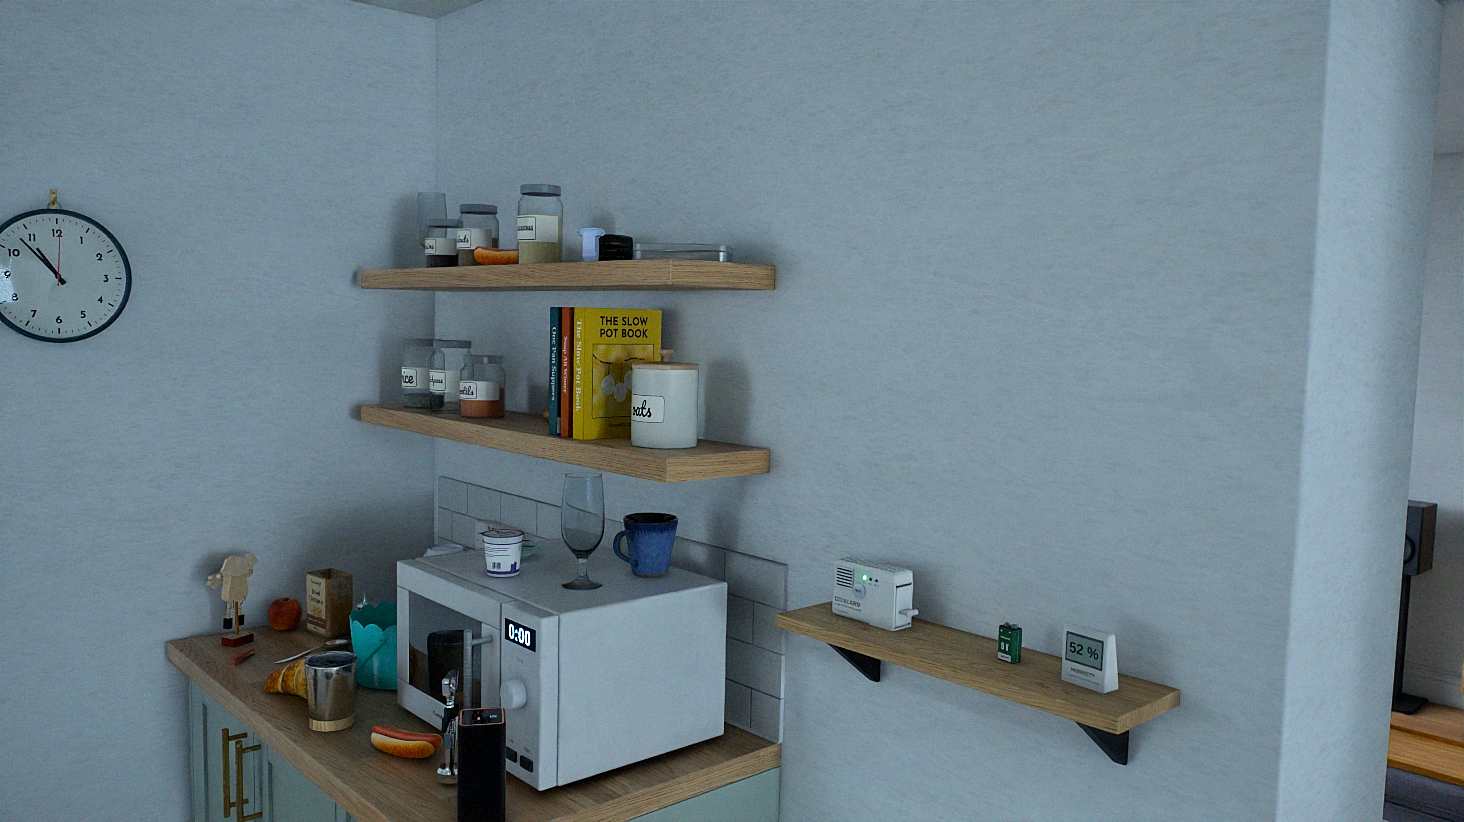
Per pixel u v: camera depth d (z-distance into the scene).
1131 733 1.354
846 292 1.673
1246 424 1.236
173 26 2.217
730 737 1.830
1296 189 1.187
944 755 1.569
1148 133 1.309
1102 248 1.358
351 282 2.510
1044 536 1.435
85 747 2.211
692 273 1.663
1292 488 1.202
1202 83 1.258
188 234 2.268
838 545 1.705
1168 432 1.305
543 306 2.298
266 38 2.342
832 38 1.674
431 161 2.619
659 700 1.705
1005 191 1.459
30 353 2.094
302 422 2.460
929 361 1.562
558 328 1.906
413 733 1.715
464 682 1.629
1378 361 1.330
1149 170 1.309
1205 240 1.263
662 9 1.973
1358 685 1.375
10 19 2.029
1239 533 1.247
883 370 1.625
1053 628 1.430
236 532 2.381
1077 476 1.396
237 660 2.142
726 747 1.786
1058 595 1.423
